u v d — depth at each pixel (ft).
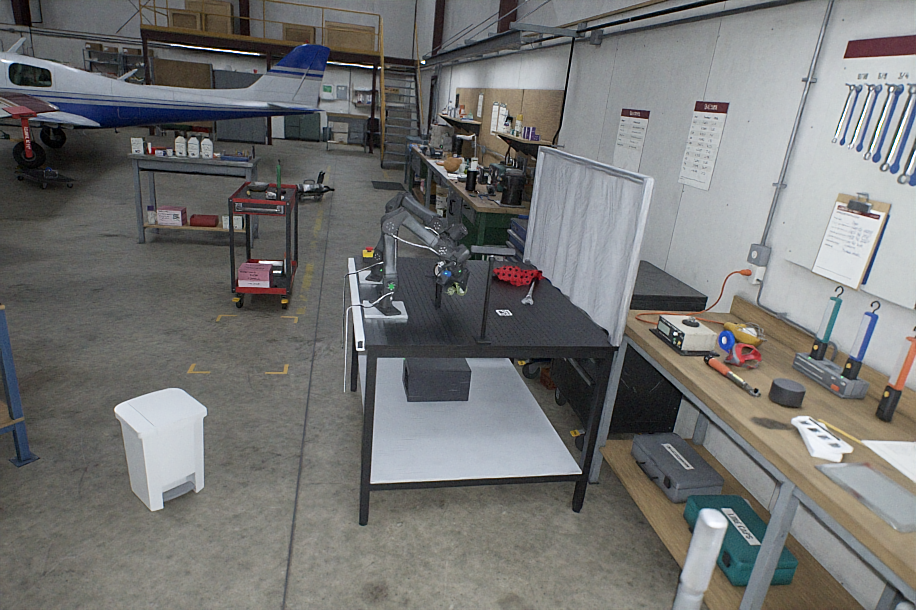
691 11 10.652
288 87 39.354
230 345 13.246
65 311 14.120
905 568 4.147
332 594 7.065
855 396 6.654
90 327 13.417
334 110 60.796
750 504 8.317
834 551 7.284
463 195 17.999
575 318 8.856
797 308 7.991
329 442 10.048
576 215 9.535
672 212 11.072
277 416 10.659
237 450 9.580
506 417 9.941
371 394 7.505
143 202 26.056
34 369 11.392
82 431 9.655
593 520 8.807
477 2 32.351
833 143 7.383
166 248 19.817
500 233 19.215
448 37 41.109
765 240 8.549
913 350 5.898
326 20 60.140
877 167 6.766
